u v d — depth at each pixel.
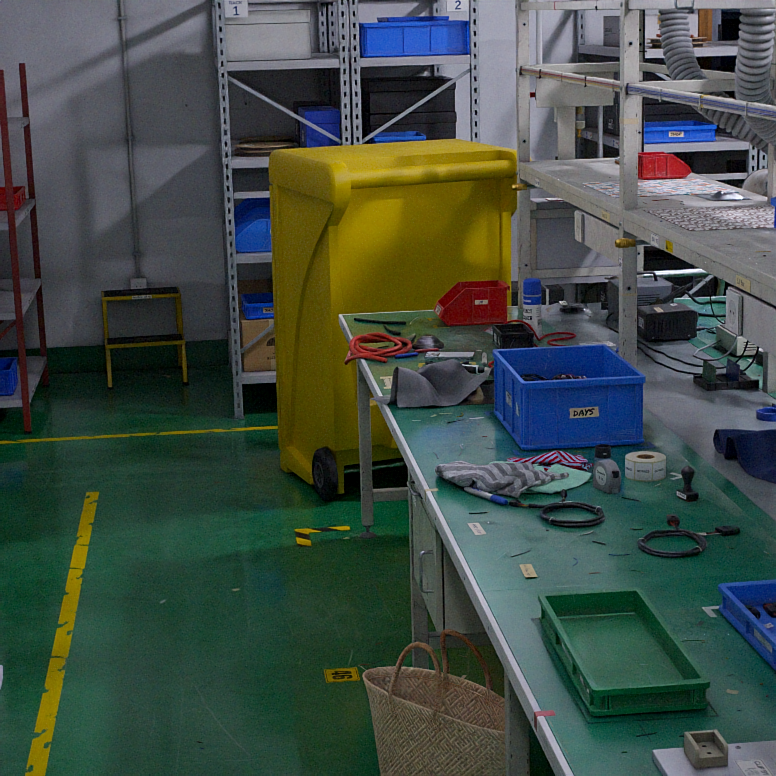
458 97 8.654
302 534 5.935
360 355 5.013
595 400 3.926
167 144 8.530
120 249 8.621
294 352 6.495
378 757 3.829
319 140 7.509
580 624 2.808
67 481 6.693
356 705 4.470
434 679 3.829
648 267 8.359
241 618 5.132
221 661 4.797
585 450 3.926
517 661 2.678
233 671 4.722
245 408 7.842
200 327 8.762
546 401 3.912
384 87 7.830
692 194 4.582
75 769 4.135
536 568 3.116
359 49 7.608
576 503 3.472
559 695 2.542
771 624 2.757
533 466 3.720
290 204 6.332
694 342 5.127
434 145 6.463
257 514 6.187
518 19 5.537
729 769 2.252
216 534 5.963
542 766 4.083
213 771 4.104
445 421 4.235
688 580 3.030
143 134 8.505
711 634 2.770
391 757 3.750
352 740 4.257
